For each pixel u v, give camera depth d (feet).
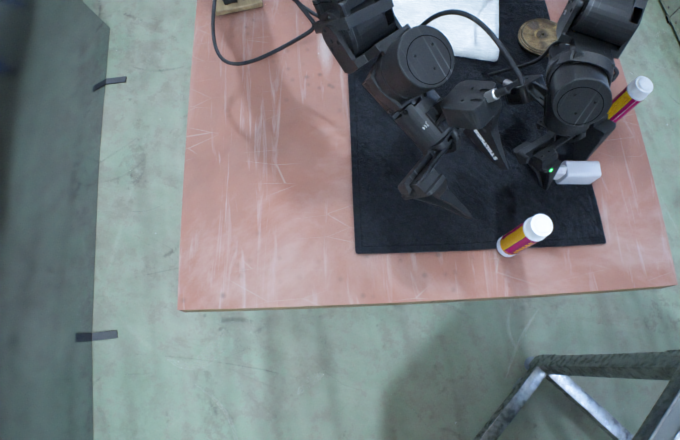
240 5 2.397
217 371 4.543
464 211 1.738
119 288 4.770
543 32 2.332
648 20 5.893
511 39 2.383
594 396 4.485
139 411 4.417
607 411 4.439
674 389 2.292
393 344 4.636
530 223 1.715
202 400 4.460
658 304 4.760
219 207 2.110
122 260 4.857
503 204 2.112
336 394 4.492
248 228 2.083
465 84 1.505
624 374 2.987
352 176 2.145
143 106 5.396
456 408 4.457
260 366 4.562
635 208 2.129
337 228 2.086
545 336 4.663
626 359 2.958
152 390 4.479
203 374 4.532
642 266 2.045
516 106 2.264
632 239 2.083
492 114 1.448
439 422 4.419
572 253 2.062
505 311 4.737
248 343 4.626
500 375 4.550
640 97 1.950
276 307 1.992
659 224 2.106
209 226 2.084
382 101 1.628
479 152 2.187
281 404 4.459
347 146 2.204
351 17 1.481
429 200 1.780
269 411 4.439
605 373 3.210
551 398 4.482
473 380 4.536
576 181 2.091
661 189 5.156
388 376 4.545
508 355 4.608
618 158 2.204
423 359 4.595
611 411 4.439
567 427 4.398
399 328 4.682
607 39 1.525
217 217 2.096
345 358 4.593
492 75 2.164
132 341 4.614
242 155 2.186
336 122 2.240
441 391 4.505
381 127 2.219
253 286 2.008
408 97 1.557
